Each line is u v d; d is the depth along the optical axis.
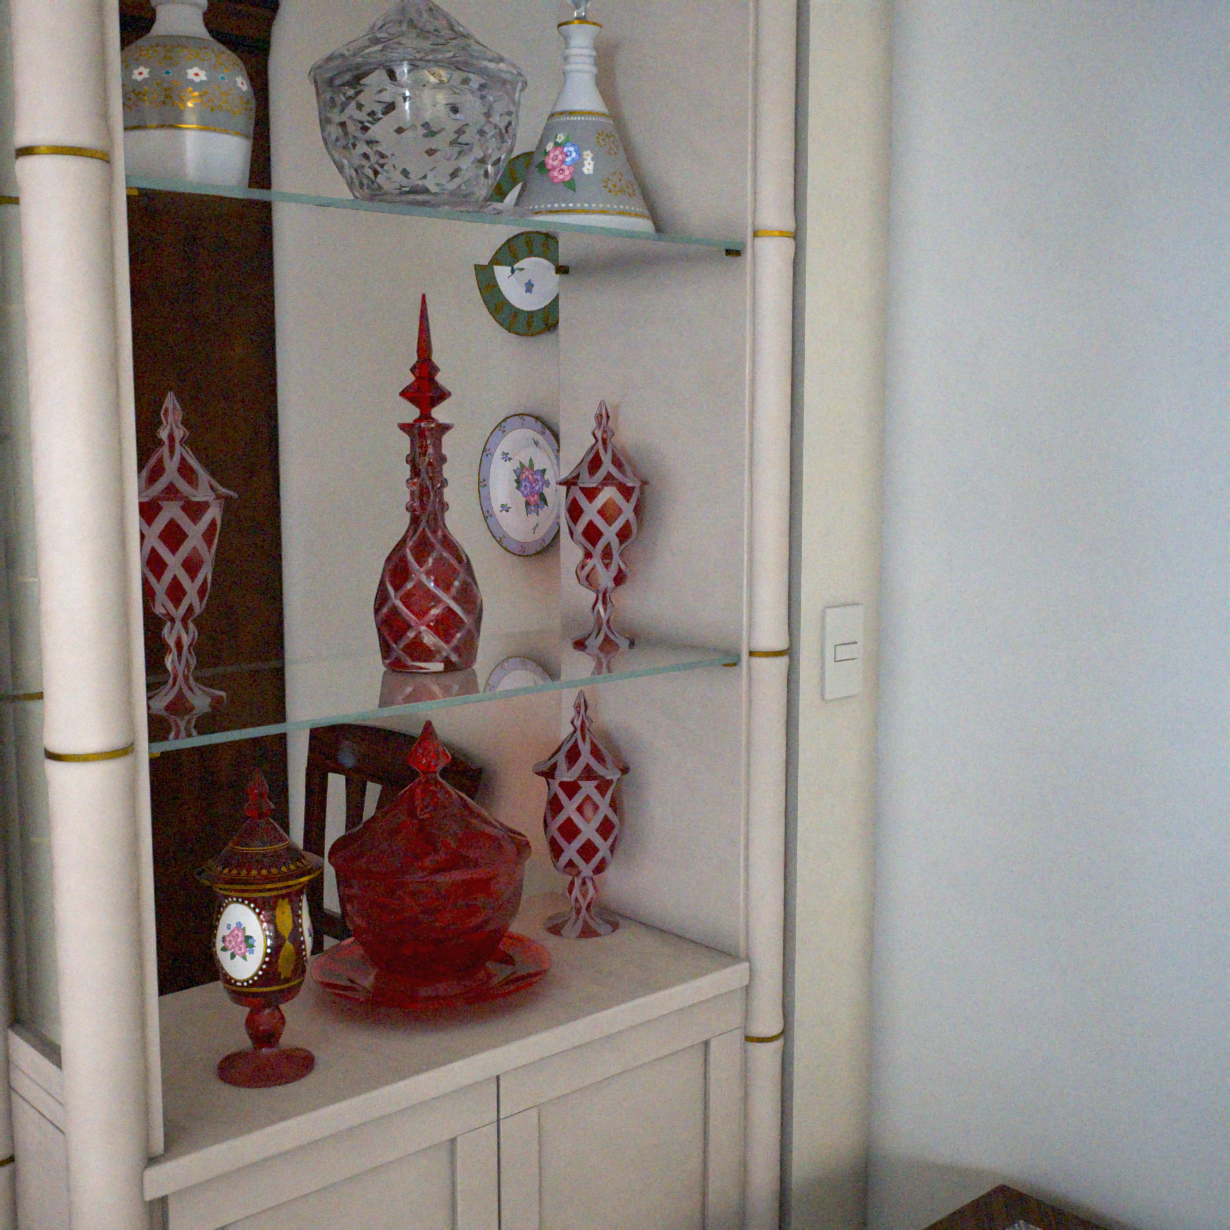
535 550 2.328
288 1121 1.491
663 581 1.986
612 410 2.031
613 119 1.982
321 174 2.953
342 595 3.027
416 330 2.762
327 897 3.171
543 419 2.328
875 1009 2.093
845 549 1.967
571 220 1.789
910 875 2.028
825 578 1.946
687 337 1.916
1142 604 1.745
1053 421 1.811
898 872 2.043
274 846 1.558
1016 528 1.861
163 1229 1.438
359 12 2.810
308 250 3.011
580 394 2.077
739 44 1.810
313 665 3.133
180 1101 1.532
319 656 3.112
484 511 2.415
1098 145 1.737
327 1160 1.542
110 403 1.305
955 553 1.931
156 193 1.468
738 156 1.826
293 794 3.240
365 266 2.867
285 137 3.039
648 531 1.999
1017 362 1.840
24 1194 1.629
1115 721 1.784
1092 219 1.751
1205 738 1.702
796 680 1.935
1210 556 1.680
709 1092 1.923
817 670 1.953
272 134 3.075
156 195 1.469
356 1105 1.540
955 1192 2.017
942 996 2.006
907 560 1.988
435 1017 1.745
